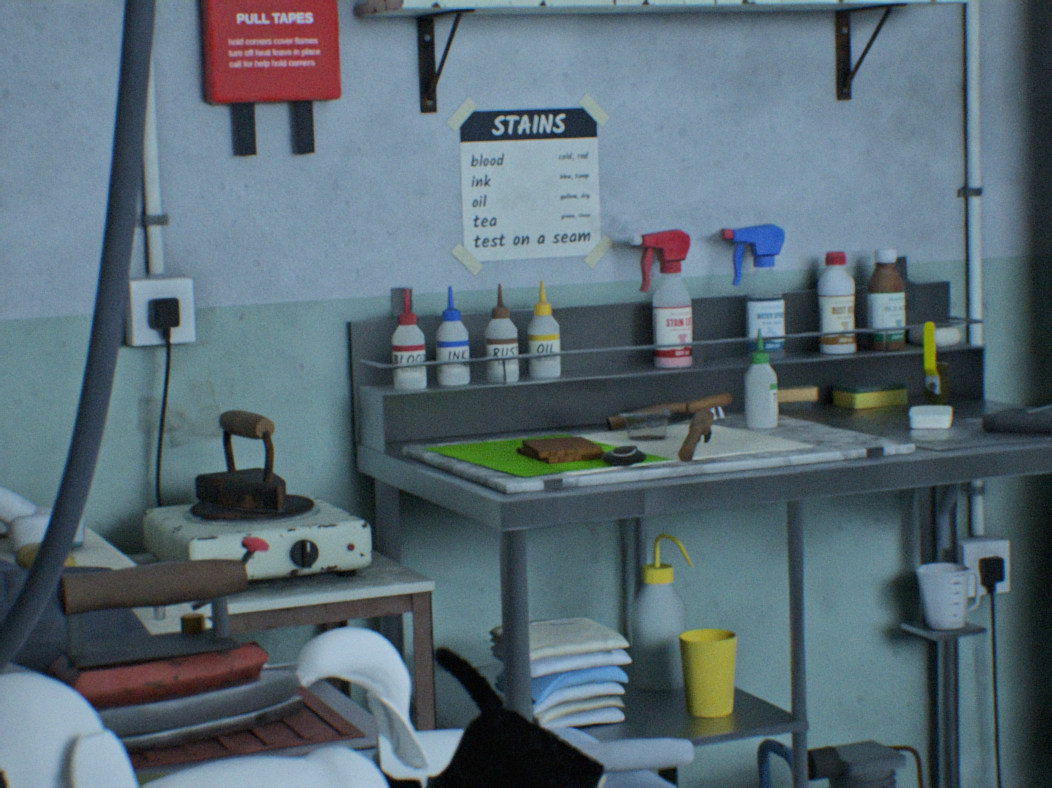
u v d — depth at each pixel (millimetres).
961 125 3403
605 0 2953
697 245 3252
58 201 2893
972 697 3512
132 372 2952
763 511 3336
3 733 966
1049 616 3553
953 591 3296
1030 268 3476
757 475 2699
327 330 3049
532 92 3130
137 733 1692
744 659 3348
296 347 3035
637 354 3207
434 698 2728
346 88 3026
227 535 2668
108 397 1356
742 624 3341
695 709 2830
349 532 2718
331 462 3069
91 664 1689
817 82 3301
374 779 1090
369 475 3022
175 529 2728
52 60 2873
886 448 2800
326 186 3029
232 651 1754
